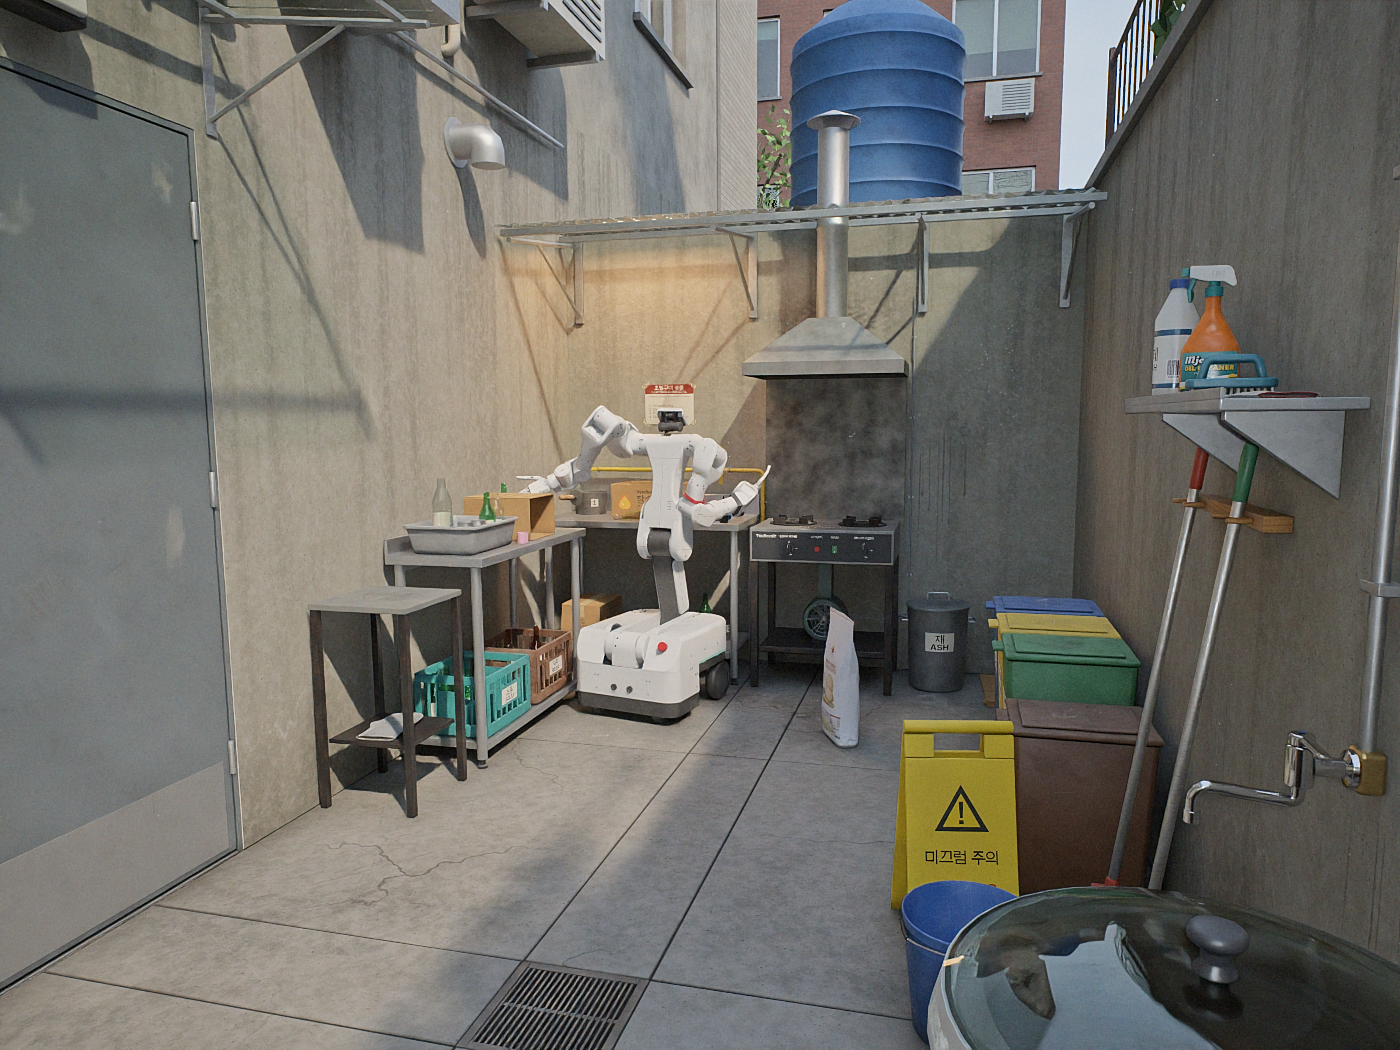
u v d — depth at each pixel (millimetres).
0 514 2109
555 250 4966
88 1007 2091
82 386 2299
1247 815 1876
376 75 3412
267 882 2656
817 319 4509
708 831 2971
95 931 2374
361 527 3394
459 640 3336
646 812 3118
